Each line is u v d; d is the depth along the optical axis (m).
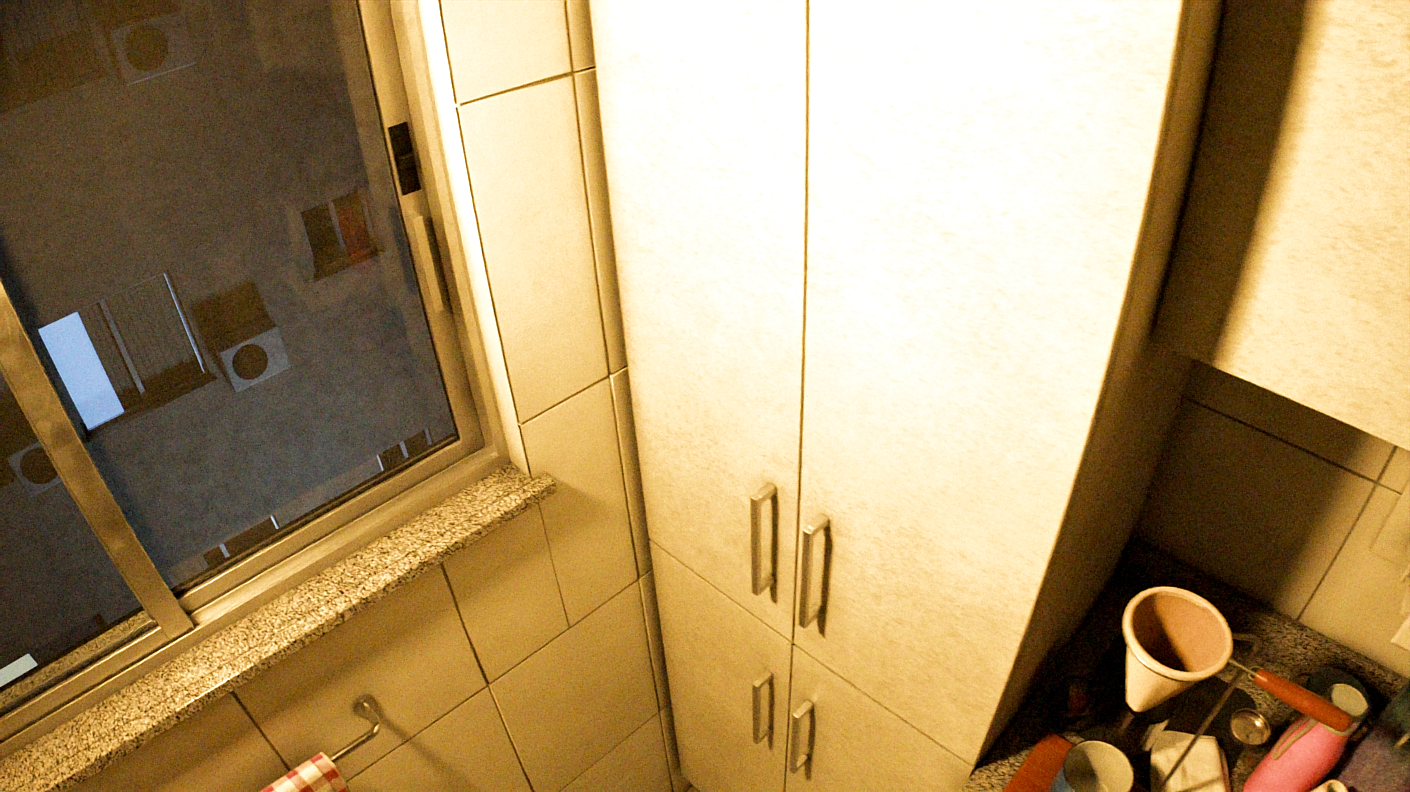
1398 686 0.843
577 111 0.878
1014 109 0.537
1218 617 0.660
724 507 1.057
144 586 0.753
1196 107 0.520
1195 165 0.561
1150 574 1.101
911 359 0.714
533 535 1.089
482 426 1.057
